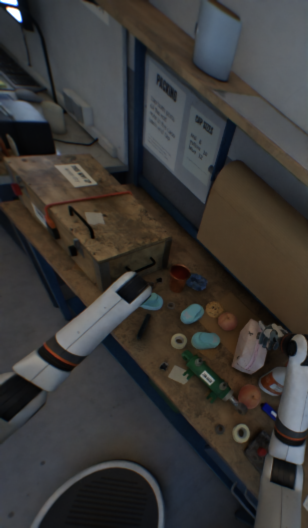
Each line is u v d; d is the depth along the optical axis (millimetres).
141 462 1314
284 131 535
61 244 807
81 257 742
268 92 652
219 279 1066
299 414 490
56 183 752
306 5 521
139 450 1338
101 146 1167
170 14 706
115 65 890
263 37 597
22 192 779
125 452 1309
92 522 946
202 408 745
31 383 429
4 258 1594
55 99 1141
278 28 570
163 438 1414
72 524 922
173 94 810
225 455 701
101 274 713
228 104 480
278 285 689
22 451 1154
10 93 1106
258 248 665
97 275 732
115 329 767
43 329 1465
